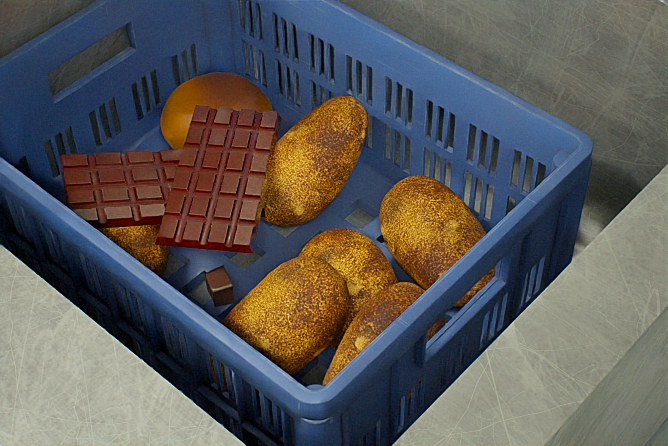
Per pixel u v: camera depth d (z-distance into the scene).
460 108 0.878
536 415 0.510
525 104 0.833
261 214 0.927
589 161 0.807
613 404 0.573
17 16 0.882
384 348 0.690
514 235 0.764
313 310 0.810
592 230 0.949
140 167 0.931
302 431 0.691
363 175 1.008
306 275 0.819
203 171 0.925
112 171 0.917
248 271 0.937
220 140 0.946
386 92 0.934
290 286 0.819
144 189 0.912
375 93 0.942
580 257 0.571
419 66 0.882
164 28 0.991
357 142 0.931
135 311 0.795
